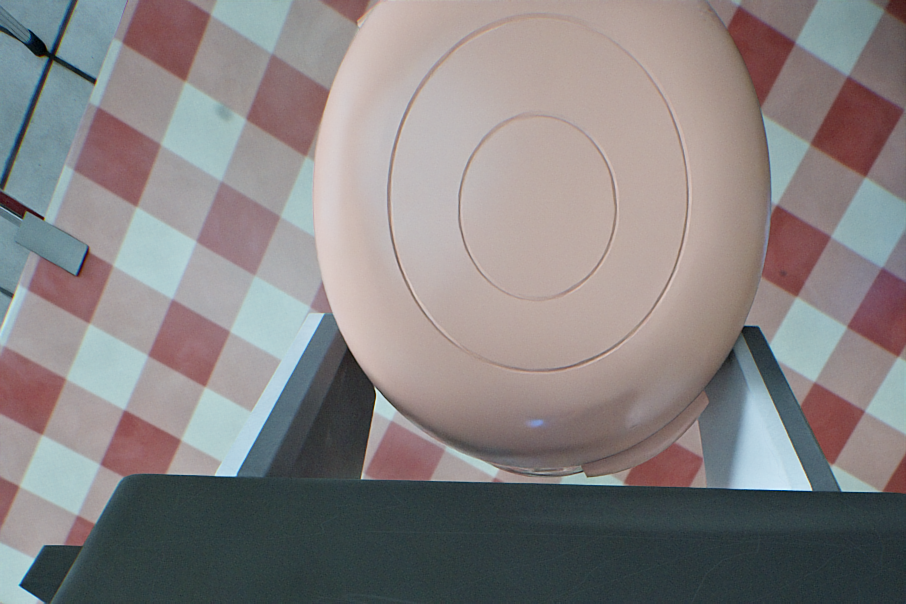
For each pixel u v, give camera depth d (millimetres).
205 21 303
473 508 60
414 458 330
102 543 56
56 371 324
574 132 84
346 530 58
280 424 84
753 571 56
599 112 83
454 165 85
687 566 57
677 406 98
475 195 86
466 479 332
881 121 310
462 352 91
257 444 81
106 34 976
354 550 57
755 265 91
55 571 69
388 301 90
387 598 54
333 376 97
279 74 306
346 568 55
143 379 324
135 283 318
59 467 330
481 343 91
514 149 84
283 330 321
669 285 88
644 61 81
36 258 317
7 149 997
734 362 102
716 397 112
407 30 82
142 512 59
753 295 94
